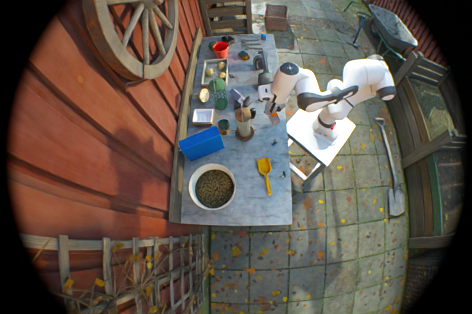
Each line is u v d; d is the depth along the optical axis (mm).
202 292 1267
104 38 358
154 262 681
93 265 402
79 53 343
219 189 981
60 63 287
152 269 677
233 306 1557
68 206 339
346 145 1973
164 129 930
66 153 343
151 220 767
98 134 488
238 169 1112
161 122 894
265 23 2534
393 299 1340
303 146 1316
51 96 294
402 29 1944
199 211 1055
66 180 357
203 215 1047
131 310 489
